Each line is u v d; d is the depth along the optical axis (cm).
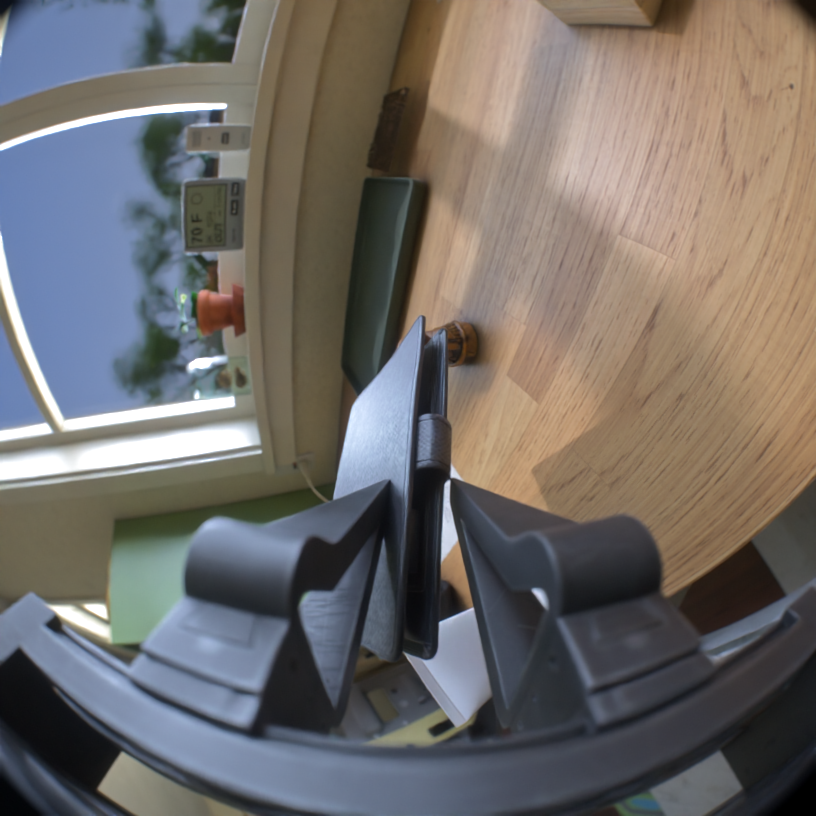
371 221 44.8
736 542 9.9
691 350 12.4
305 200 42.8
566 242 18.4
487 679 11.2
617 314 16.2
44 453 45.5
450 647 13.3
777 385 8.2
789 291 6.9
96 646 98.2
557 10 9.6
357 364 57.8
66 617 73.1
